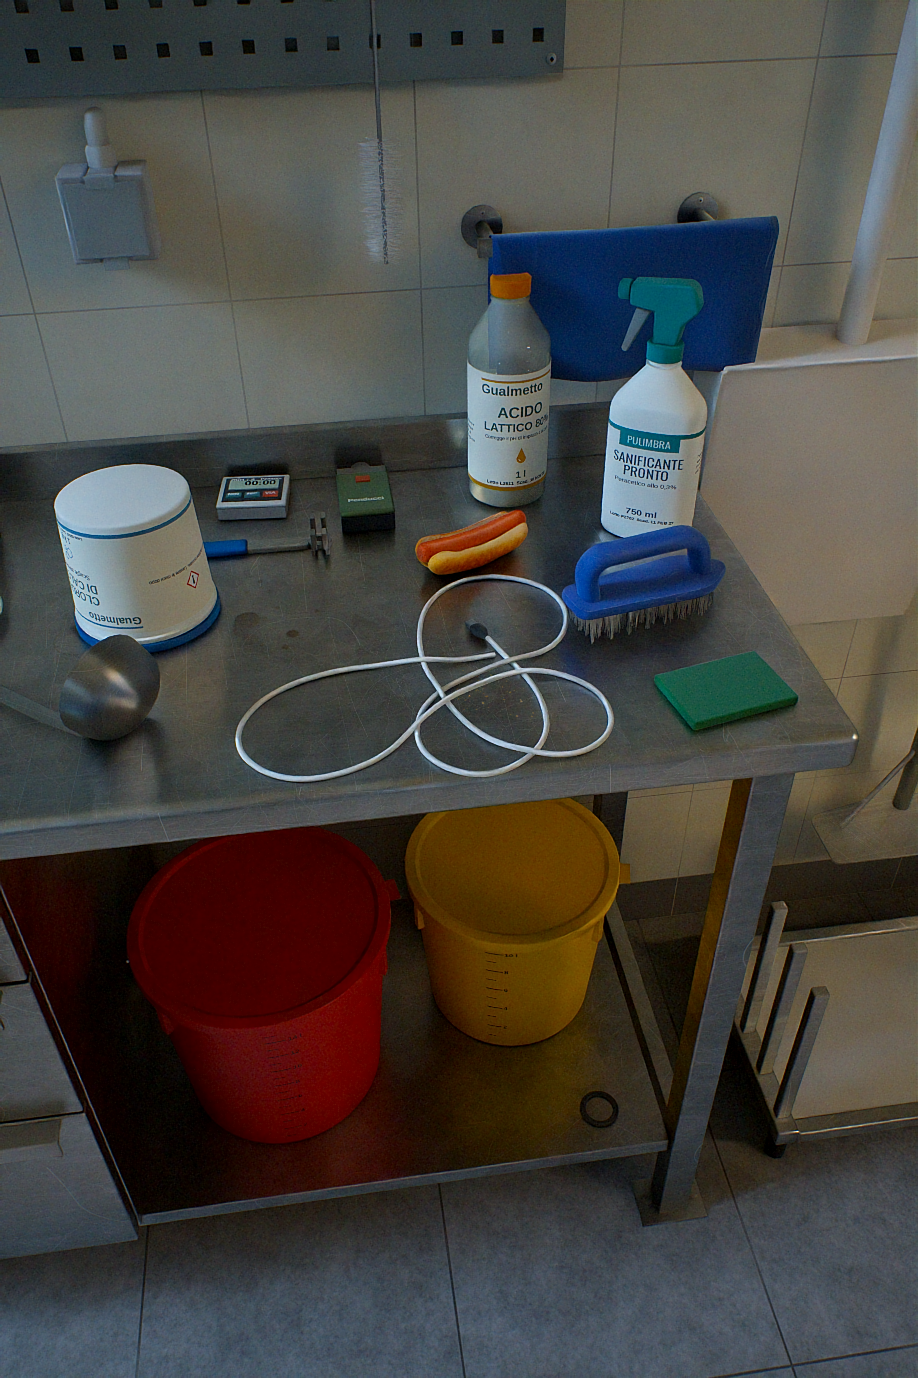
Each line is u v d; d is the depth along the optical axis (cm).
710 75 106.3
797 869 184.8
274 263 111.6
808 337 120.7
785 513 130.9
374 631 101.0
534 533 114.3
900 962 171.3
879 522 134.0
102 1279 142.5
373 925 127.9
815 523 132.6
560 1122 139.4
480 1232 146.4
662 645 98.5
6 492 120.8
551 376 115.0
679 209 113.4
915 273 121.7
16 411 117.5
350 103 103.5
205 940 126.7
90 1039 115.2
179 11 95.4
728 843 104.7
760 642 98.6
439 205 110.3
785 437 123.1
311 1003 119.3
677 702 90.9
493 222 111.5
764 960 149.5
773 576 137.9
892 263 120.6
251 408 120.9
